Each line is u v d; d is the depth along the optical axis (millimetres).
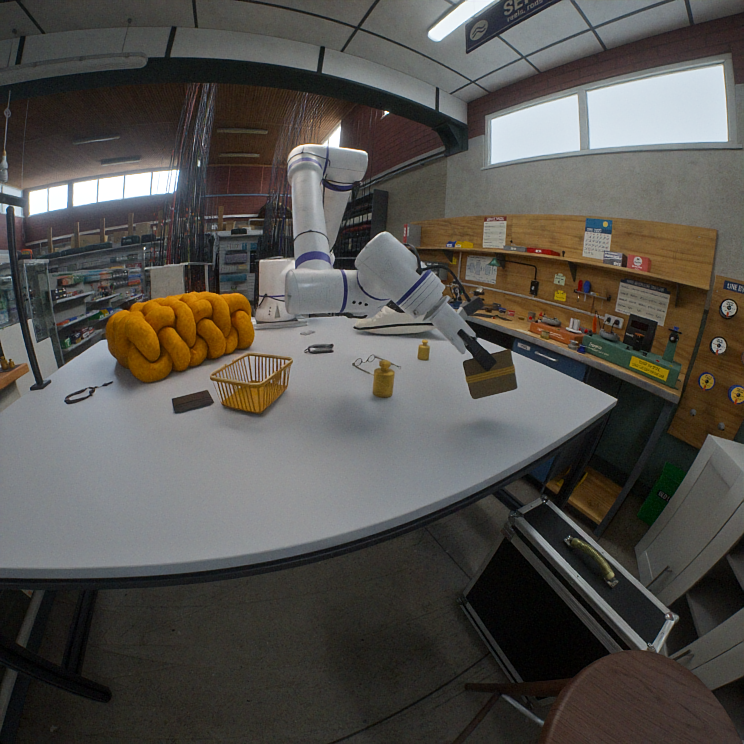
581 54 909
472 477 426
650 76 665
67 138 2654
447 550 1129
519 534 615
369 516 346
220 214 6356
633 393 1353
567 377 906
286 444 482
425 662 627
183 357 698
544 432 554
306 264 589
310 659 619
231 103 3603
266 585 885
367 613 823
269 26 1010
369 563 1059
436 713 448
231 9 779
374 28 1112
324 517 338
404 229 3170
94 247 4611
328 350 992
